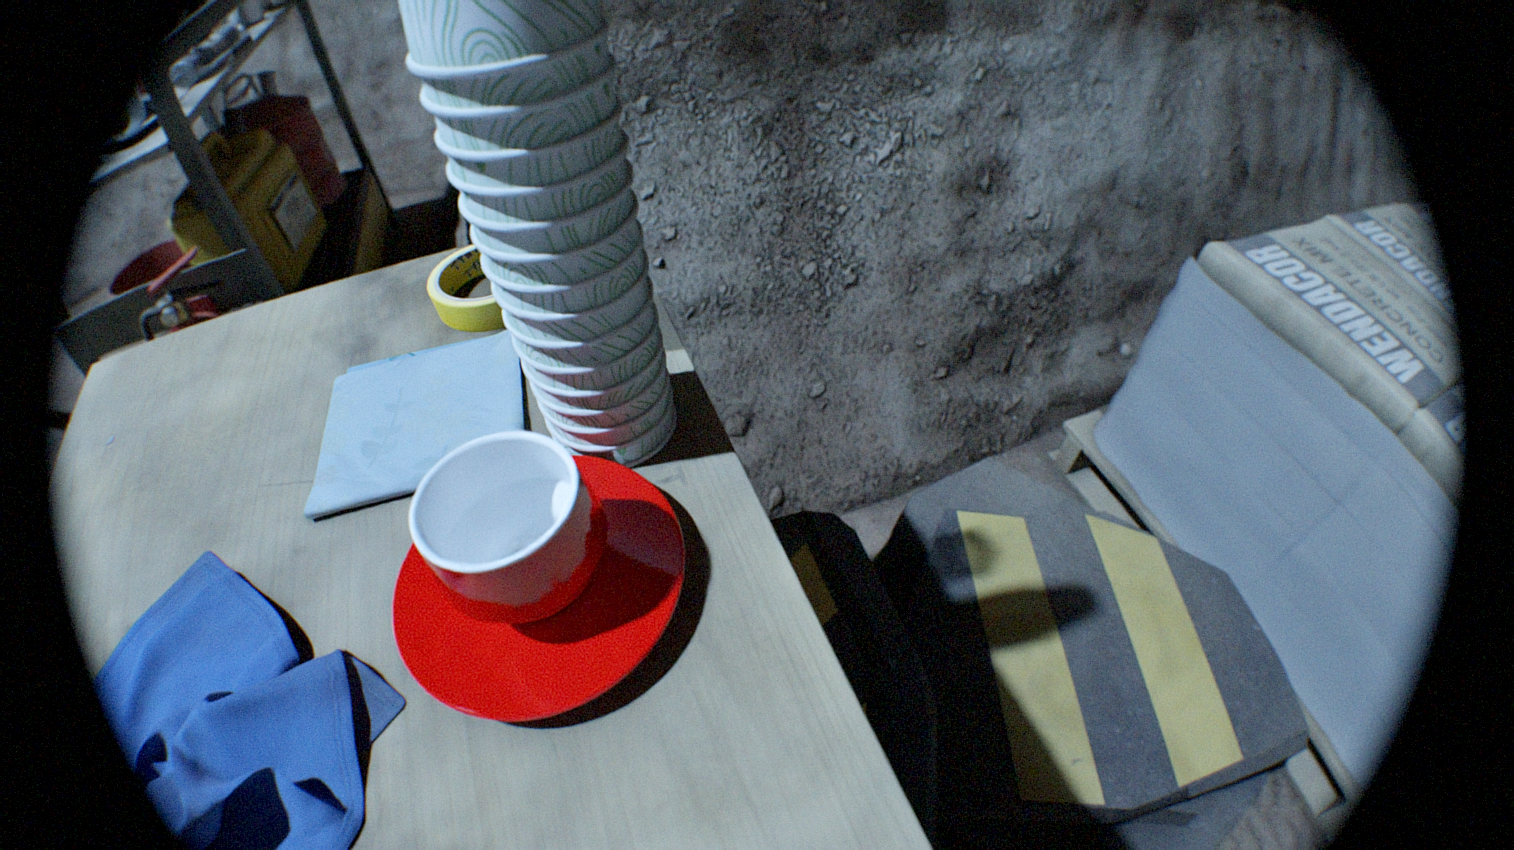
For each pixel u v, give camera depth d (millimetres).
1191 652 769
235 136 1362
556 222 248
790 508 1252
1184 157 1376
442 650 281
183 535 344
